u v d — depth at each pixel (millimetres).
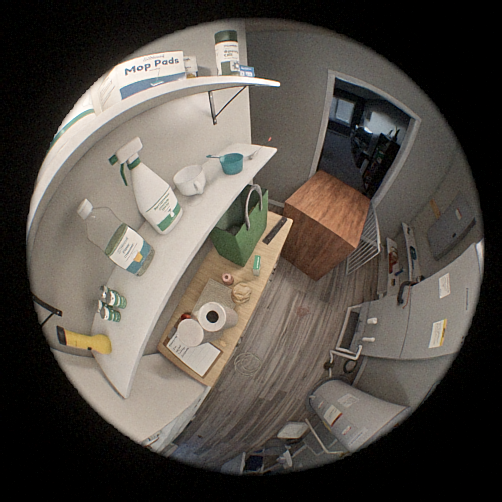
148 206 261
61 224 94
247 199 524
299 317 1488
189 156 450
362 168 2834
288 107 966
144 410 119
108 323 220
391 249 1361
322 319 1453
